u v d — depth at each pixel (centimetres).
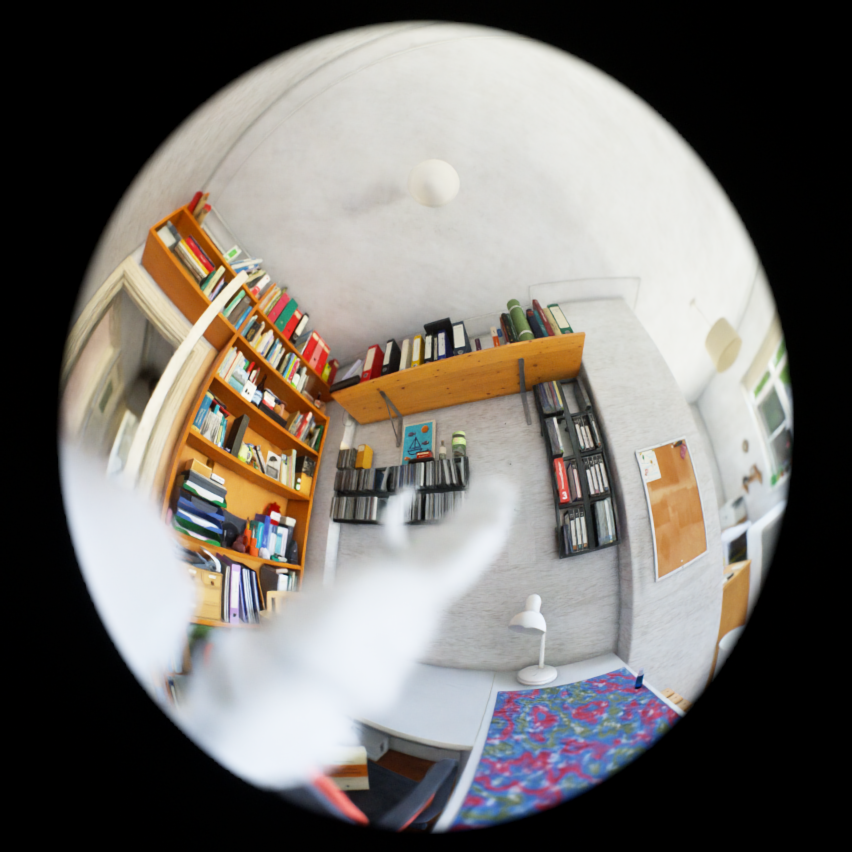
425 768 36.8
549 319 111.8
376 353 150.9
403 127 55.6
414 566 18.9
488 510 25.6
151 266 38.3
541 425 115.7
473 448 134.1
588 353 113.0
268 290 116.7
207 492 68.9
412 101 41.7
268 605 84.5
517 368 121.0
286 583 104.7
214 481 76.6
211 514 67.9
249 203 73.9
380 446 161.0
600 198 67.3
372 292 145.9
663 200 41.0
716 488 126.2
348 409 160.3
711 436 152.8
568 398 123.2
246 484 117.0
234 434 97.7
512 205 89.8
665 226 55.4
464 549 19.2
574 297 132.4
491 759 16.9
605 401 97.1
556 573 85.7
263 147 45.5
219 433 88.0
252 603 79.5
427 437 145.3
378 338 181.1
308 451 148.9
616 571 71.6
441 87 33.5
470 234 109.5
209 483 70.6
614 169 46.3
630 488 74.4
